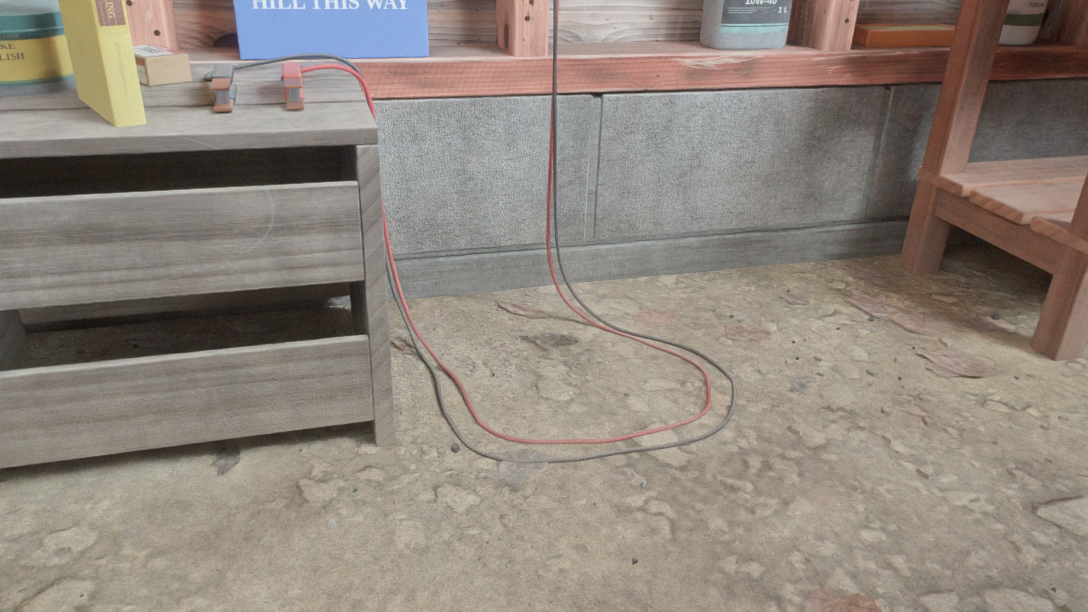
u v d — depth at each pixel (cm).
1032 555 68.9
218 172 90.4
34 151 60.2
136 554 65.8
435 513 71.0
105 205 63.1
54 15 70.5
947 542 70.1
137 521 69.1
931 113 117.7
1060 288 96.4
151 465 75.5
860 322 105.7
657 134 107.7
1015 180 111.4
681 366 94.4
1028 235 100.9
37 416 68.6
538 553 67.1
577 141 105.0
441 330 100.2
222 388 72.0
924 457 80.6
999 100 120.0
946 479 77.7
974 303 111.6
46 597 61.5
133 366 69.0
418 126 98.7
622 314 105.4
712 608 62.7
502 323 102.4
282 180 92.7
